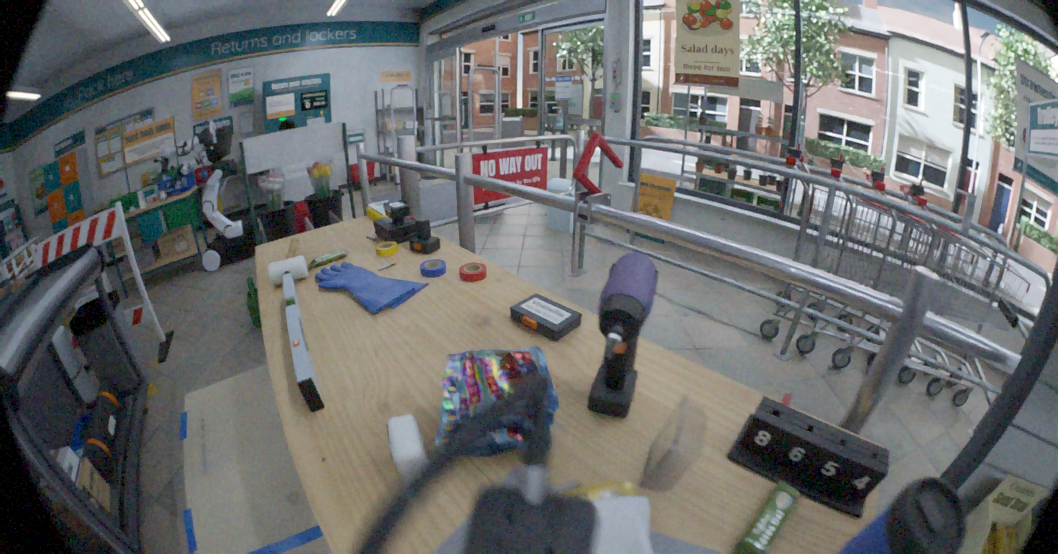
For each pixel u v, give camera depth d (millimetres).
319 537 716
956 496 76
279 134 1371
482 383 378
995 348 174
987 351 185
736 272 2583
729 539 245
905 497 104
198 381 1183
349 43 4503
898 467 773
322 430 364
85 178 1700
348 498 283
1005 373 844
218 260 2378
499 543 101
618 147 3289
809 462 282
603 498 289
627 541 246
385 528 51
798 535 225
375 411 410
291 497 820
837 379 1366
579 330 606
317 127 1508
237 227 2560
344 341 543
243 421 1059
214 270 2374
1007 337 873
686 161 8988
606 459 362
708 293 2272
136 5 968
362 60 4794
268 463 916
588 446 380
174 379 1128
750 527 239
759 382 1442
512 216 3791
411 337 570
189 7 1999
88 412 523
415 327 598
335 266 786
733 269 2635
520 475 113
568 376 498
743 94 2577
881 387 326
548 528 101
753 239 2576
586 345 567
